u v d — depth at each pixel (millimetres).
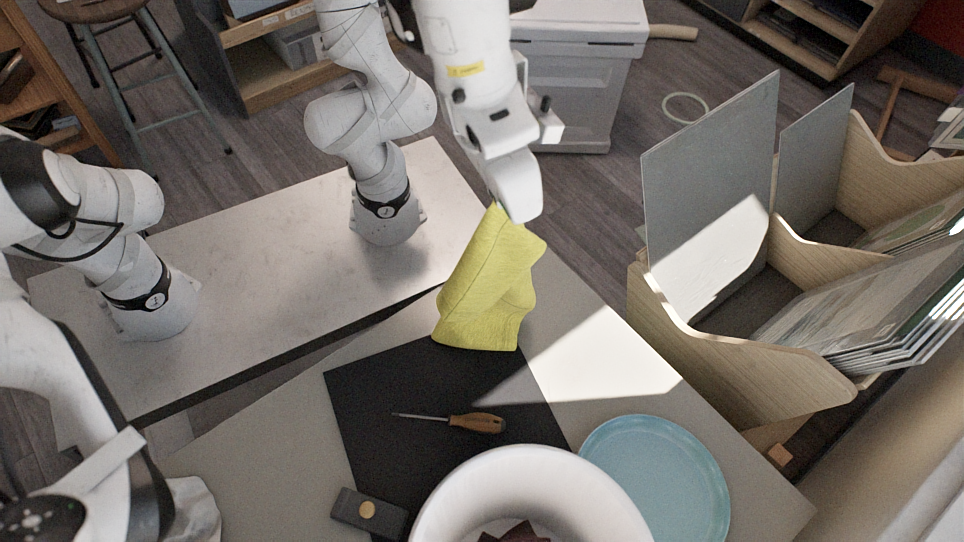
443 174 1516
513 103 616
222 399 1529
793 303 1420
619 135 2482
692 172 1174
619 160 2402
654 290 1188
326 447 965
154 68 2594
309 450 961
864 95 2679
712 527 912
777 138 2507
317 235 1394
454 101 598
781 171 1385
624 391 1039
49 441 1702
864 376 926
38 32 2690
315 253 1365
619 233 2196
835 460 1508
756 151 1282
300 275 1331
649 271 1224
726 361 1115
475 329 1048
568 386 1040
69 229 887
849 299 1158
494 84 601
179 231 1384
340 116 1079
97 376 605
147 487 575
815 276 1428
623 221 2228
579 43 1971
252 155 2338
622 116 2547
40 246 953
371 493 925
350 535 894
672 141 1100
